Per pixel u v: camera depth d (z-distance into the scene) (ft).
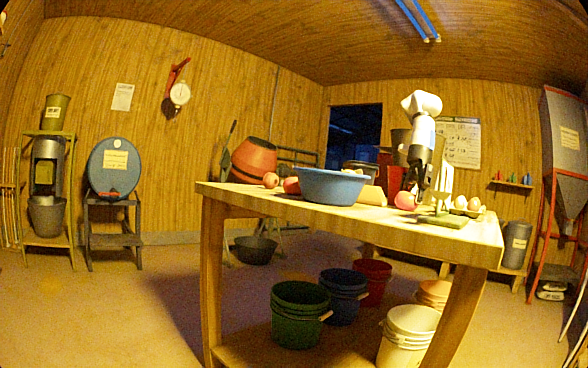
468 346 3.547
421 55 7.823
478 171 8.247
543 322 3.039
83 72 5.366
